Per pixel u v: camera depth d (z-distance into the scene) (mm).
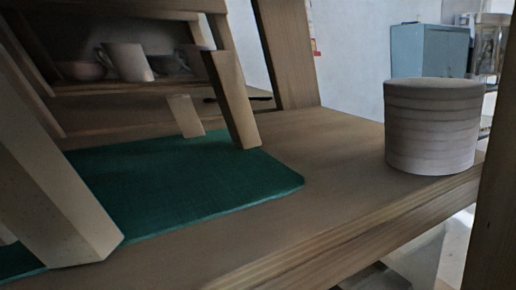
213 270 151
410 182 255
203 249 167
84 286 140
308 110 541
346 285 456
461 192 299
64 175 138
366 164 293
